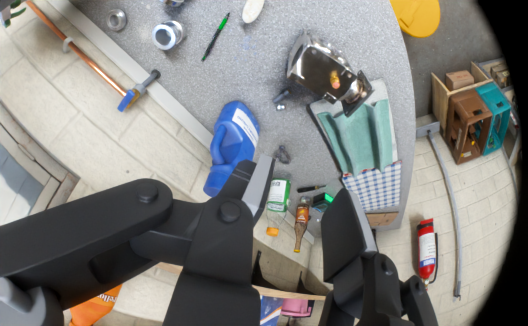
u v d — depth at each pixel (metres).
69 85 0.338
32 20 0.231
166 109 0.533
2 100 0.201
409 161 0.404
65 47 0.308
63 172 0.342
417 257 0.530
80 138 0.349
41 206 0.283
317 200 0.707
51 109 0.301
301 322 0.786
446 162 0.605
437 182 0.627
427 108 0.829
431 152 0.742
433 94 0.703
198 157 0.594
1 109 0.221
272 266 0.752
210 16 0.326
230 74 0.435
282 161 0.598
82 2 0.314
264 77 0.413
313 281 0.942
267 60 0.375
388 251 0.708
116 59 0.428
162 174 0.490
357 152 0.445
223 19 0.319
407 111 0.304
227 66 0.419
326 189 0.675
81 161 0.343
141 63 0.476
